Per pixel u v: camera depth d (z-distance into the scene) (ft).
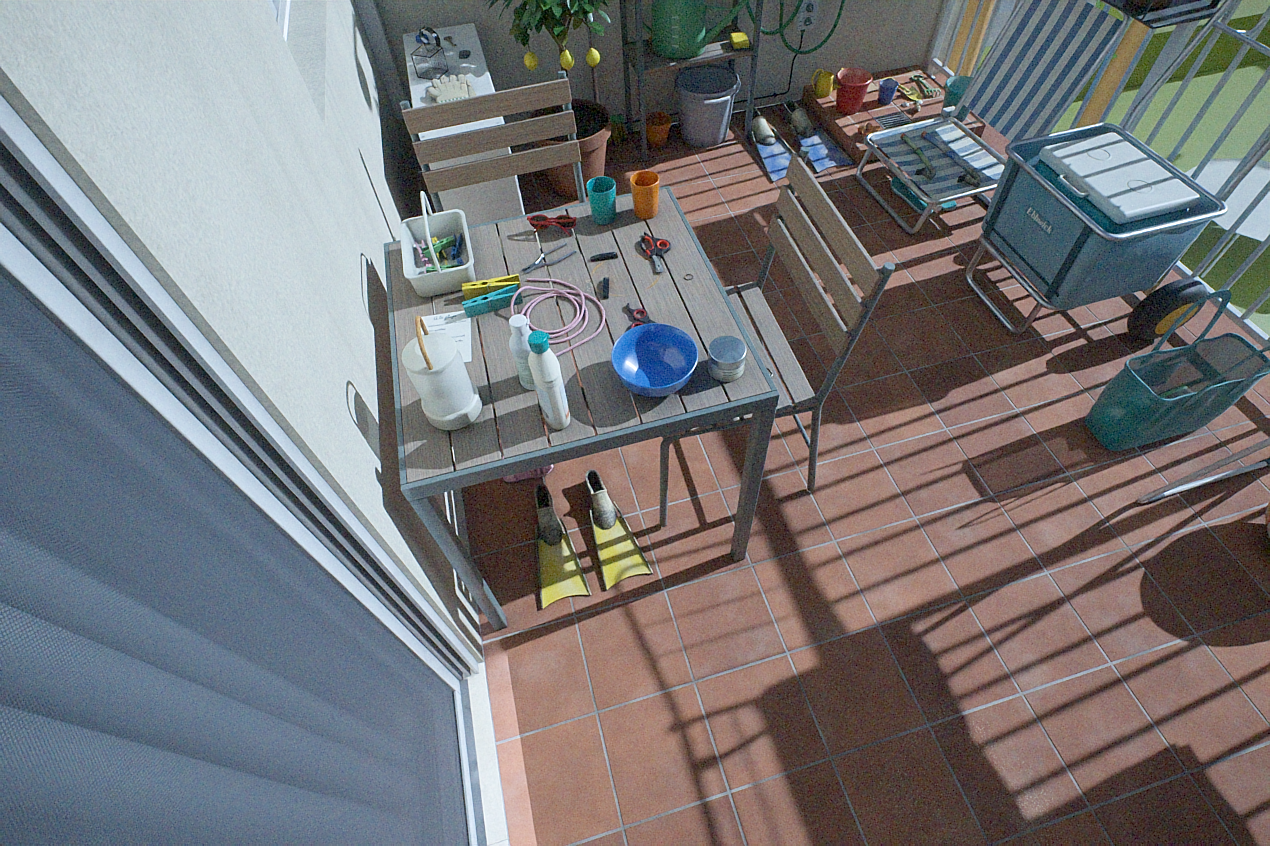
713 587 5.741
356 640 3.451
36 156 1.644
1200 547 5.788
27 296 1.757
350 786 2.950
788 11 9.417
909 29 10.149
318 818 2.597
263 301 2.737
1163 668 5.199
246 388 2.476
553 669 5.376
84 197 1.794
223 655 2.239
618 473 6.478
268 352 2.656
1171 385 6.660
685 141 9.943
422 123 5.568
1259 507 5.999
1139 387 5.812
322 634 3.058
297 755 2.559
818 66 10.211
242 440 2.634
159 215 2.080
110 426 1.963
